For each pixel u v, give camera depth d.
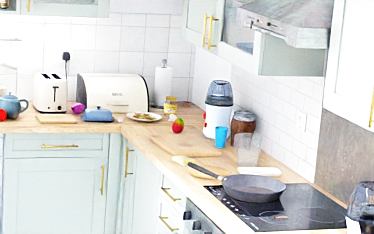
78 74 5.479
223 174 4.264
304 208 3.888
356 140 3.916
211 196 3.967
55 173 5.088
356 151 3.916
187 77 5.824
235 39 4.596
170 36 5.723
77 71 5.581
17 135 4.962
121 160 5.174
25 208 5.078
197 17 4.825
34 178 5.055
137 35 5.652
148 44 5.688
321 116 4.211
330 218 3.785
